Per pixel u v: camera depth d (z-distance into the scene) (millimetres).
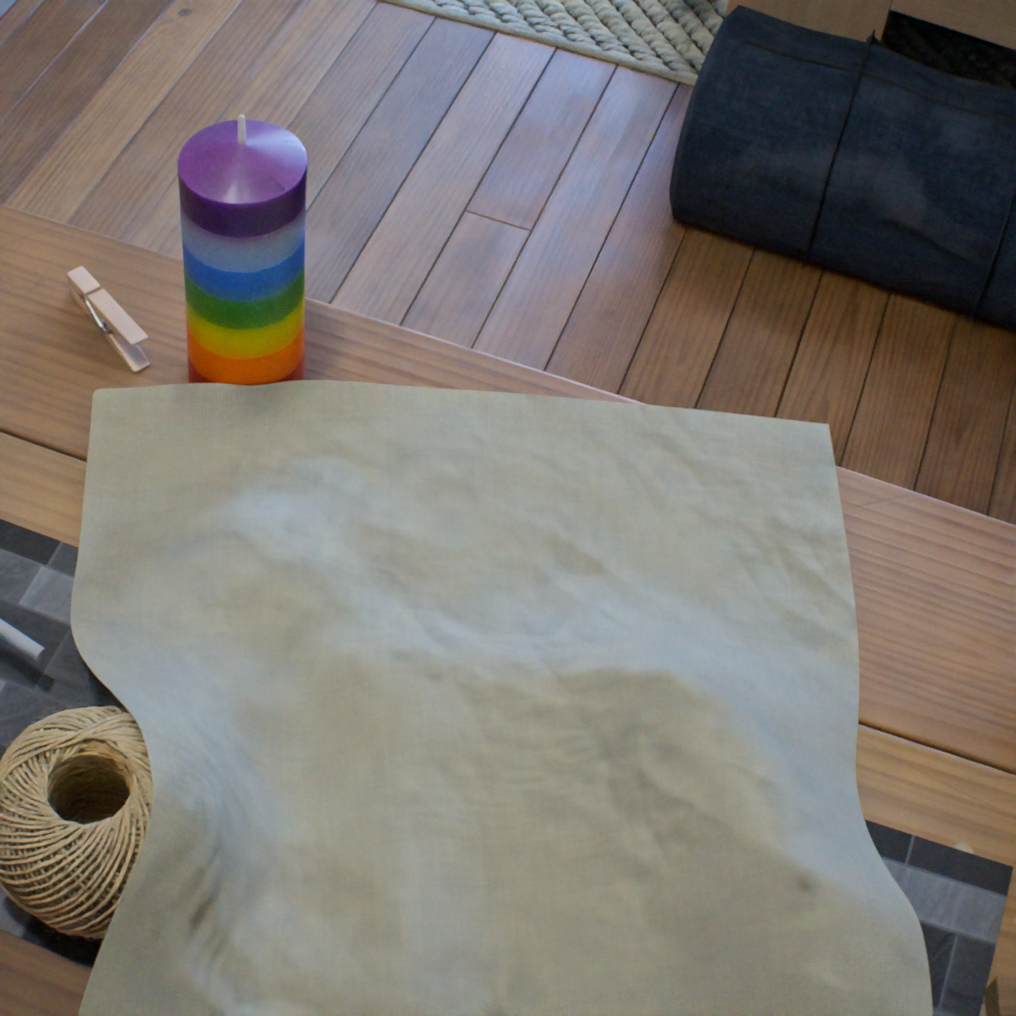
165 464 887
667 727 752
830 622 861
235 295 846
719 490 907
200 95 2209
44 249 977
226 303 851
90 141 2140
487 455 908
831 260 2052
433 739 778
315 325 956
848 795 773
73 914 685
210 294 850
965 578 886
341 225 2079
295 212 825
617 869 750
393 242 2067
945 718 833
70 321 944
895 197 1963
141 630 797
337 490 884
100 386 917
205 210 808
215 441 896
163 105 2192
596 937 741
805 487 913
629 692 764
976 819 800
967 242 1956
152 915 681
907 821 797
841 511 905
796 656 842
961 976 747
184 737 729
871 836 788
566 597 854
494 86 2262
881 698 837
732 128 1980
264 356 882
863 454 1926
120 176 2104
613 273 2065
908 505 913
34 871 682
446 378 940
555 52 2319
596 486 902
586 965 736
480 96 2247
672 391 1959
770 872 700
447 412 924
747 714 759
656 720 755
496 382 941
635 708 761
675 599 858
